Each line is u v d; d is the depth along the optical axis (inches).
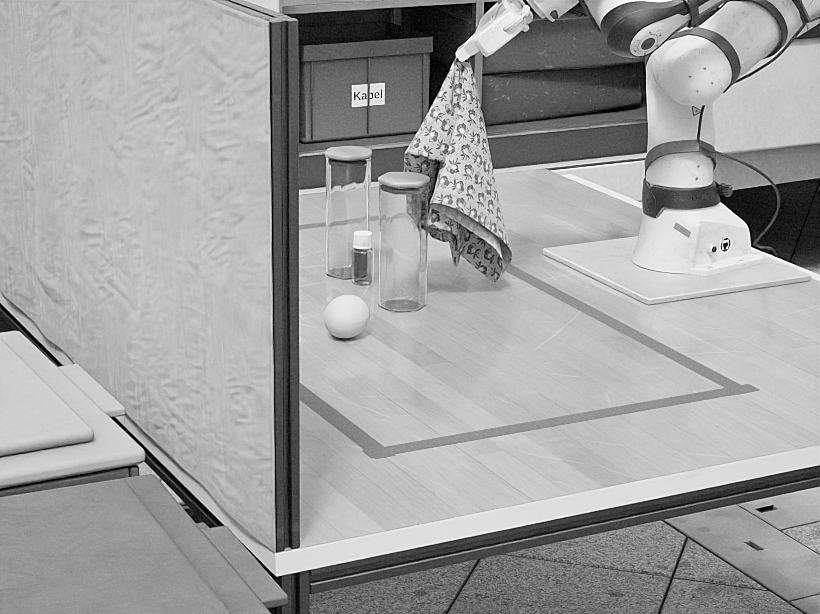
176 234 87.37
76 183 100.10
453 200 113.21
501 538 88.26
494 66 209.56
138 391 95.37
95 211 98.18
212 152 82.09
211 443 86.92
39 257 108.52
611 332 111.75
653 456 93.19
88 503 76.98
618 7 111.08
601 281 121.40
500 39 109.66
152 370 93.00
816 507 166.44
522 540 88.48
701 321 114.04
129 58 90.22
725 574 153.19
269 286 78.35
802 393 102.19
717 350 108.88
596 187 146.34
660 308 116.41
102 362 100.56
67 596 68.93
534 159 210.02
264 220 77.83
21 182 110.43
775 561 155.73
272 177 76.87
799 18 118.42
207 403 86.79
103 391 92.30
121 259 95.34
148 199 90.23
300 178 197.32
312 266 124.01
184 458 90.48
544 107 214.78
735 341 110.50
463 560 87.18
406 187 112.35
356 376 103.70
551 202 141.17
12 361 93.46
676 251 122.12
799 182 282.37
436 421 97.32
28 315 112.92
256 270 79.20
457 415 98.20
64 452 84.07
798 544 159.00
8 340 98.73
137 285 93.39
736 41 117.80
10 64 109.14
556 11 111.49
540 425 96.97
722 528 161.86
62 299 105.92
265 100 76.10
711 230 122.47
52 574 70.65
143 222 91.32
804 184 281.21
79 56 96.95
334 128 202.87
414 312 114.88
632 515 91.34
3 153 112.79
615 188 212.78
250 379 81.34
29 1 103.91
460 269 123.87
